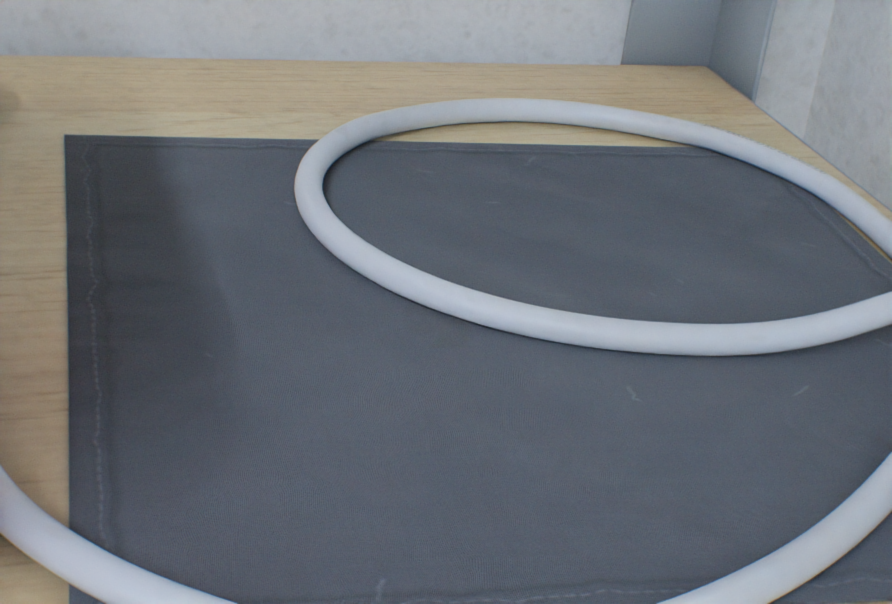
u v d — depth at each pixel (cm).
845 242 39.8
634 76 50.6
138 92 43.8
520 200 39.8
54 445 27.3
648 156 43.8
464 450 28.6
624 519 27.2
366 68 48.1
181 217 36.4
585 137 44.8
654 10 51.4
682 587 25.6
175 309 32.2
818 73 56.0
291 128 42.7
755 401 31.7
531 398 30.7
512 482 27.9
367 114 44.4
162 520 25.6
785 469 29.4
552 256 36.9
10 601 23.4
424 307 33.7
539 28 51.8
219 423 28.5
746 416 31.1
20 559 24.4
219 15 48.2
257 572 24.6
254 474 27.1
